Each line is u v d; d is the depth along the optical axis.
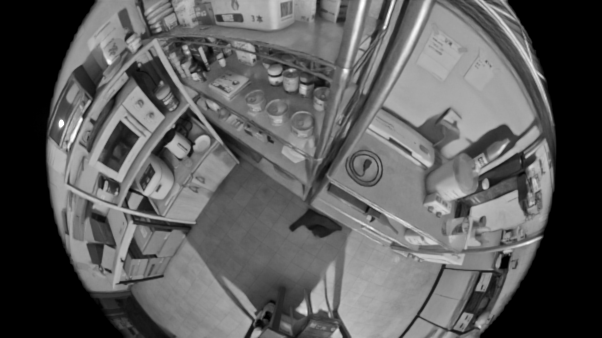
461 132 0.445
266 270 1.069
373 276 1.037
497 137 0.287
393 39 0.390
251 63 0.661
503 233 0.371
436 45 0.297
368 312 0.855
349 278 1.043
